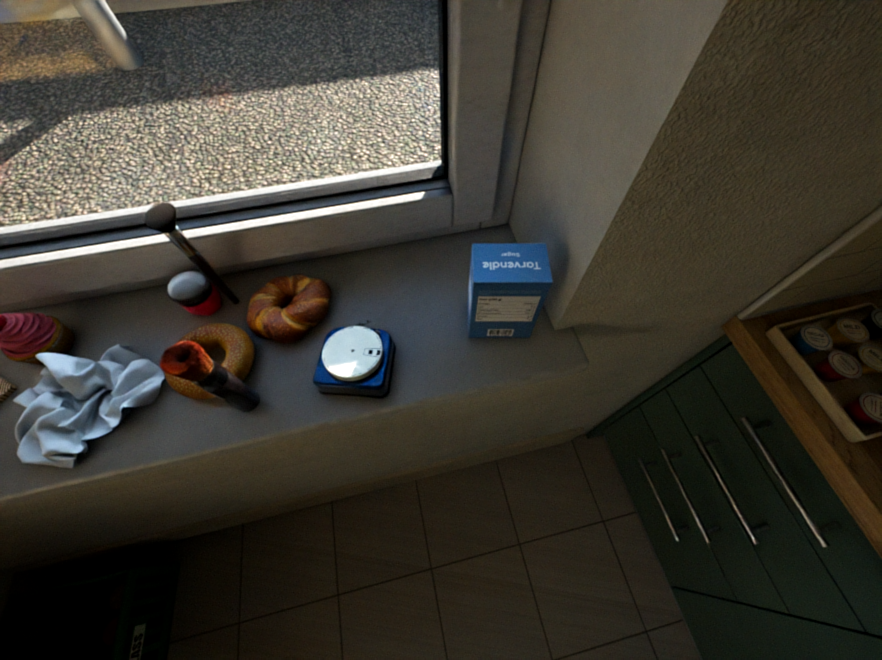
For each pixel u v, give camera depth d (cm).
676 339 67.7
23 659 105.6
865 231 45.2
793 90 25.7
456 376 48.2
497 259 41.2
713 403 77.0
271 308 50.1
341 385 44.3
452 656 111.0
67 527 82.6
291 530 127.4
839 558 58.5
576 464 137.4
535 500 131.5
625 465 117.6
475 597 118.0
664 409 93.0
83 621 114.7
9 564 102.2
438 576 120.7
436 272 56.6
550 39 37.6
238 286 55.4
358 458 90.8
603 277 42.0
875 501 49.0
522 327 48.3
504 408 81.9
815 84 25.7
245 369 46.6
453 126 42.7
